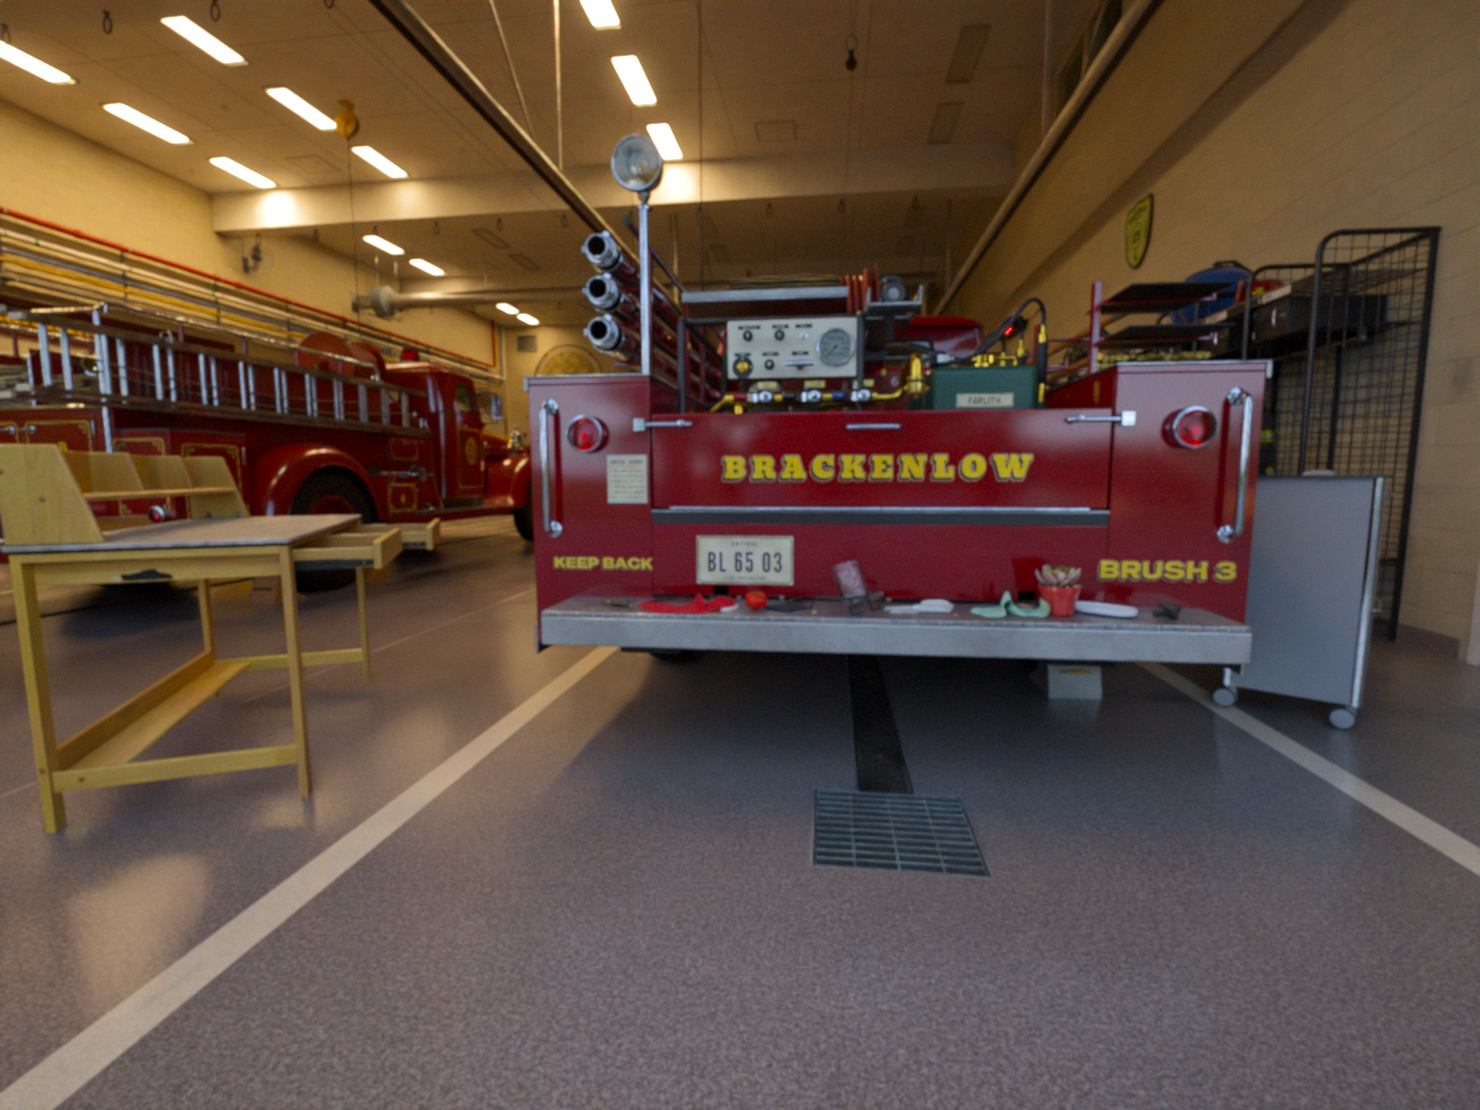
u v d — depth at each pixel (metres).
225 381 4.782
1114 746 2.228
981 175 11.453
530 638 3.749
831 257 17.454
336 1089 0.984
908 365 1.842
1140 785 1.947
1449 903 1.394
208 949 1.277
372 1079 1.001
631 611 1.834
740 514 1.983
